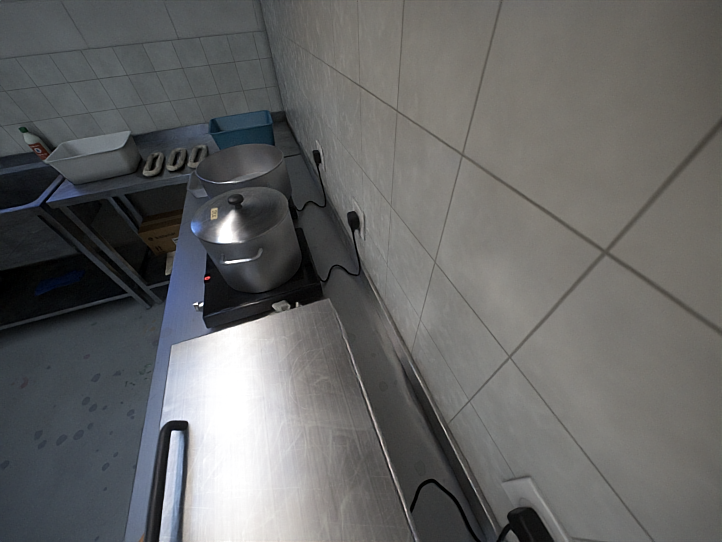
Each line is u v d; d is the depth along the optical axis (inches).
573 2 5.50
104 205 74.89
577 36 5.61
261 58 63.82
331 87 23.93
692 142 4.48
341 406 15.26
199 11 55.36
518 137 7.61
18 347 68.98
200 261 36.61
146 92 61.22
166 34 56.09
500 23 7.16
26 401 59.33
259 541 11.62
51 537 43.75
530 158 7.44
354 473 13.12
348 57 18.14
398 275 20.68
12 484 48.91
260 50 62.73
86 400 58.97
